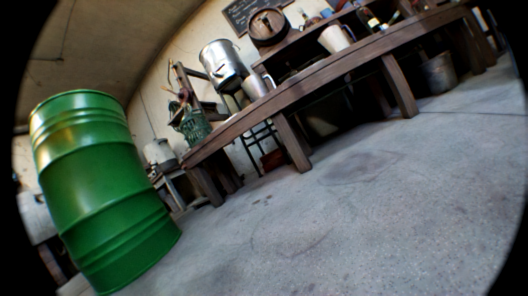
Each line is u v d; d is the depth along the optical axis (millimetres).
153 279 307
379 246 158
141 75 1827
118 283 280
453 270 63
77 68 870
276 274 208
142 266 372
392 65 463
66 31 475
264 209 513
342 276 149
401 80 465
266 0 1152
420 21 351
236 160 1648
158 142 1491
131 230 409
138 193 516
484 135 142
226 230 485
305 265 200
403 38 403
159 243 486
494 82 193
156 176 1444
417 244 120
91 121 397
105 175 402
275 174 952
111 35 936
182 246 500
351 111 1215
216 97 1558
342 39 540
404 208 185
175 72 1023
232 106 1526
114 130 512
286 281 185
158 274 331
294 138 651
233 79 1041
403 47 718
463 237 79
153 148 1439
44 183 213
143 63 1654
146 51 1508
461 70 467
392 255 132
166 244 515
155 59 1728
